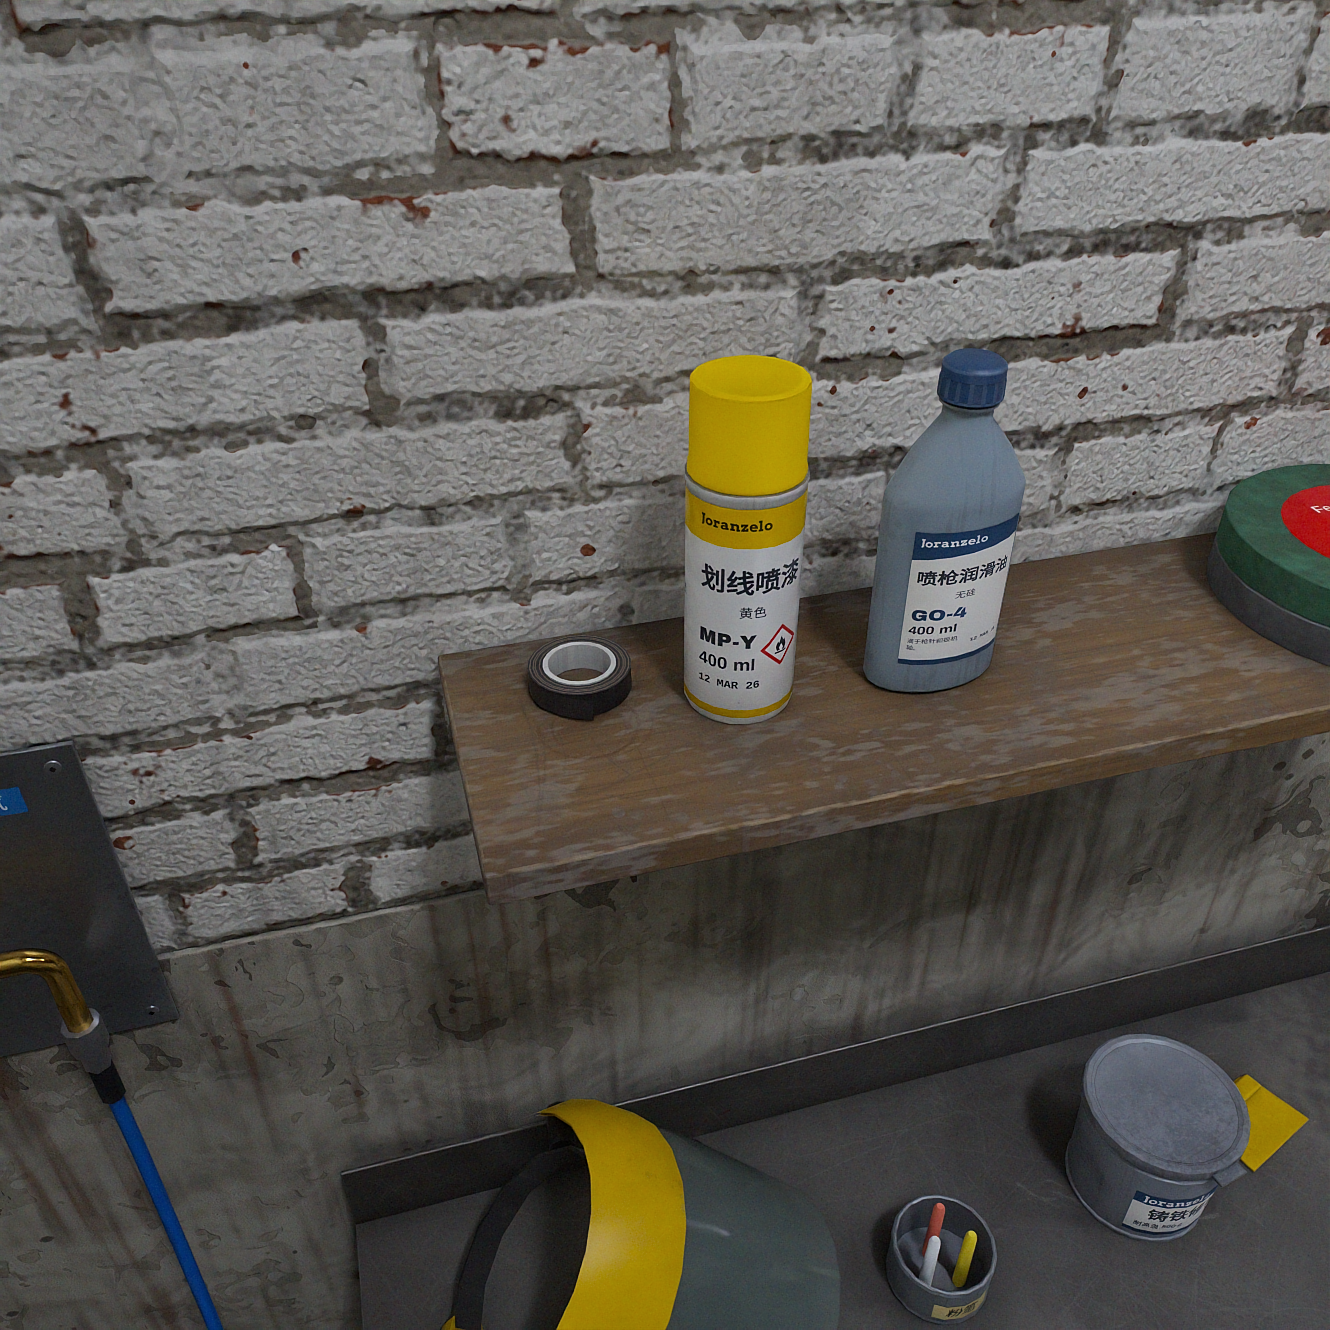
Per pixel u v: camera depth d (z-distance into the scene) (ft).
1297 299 2.518
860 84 2.011
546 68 1.864
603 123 1.933
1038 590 2.606
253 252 1.899
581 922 3.000
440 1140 3.358
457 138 1.886
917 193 2.150
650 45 1.886
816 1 1.916
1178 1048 3.359
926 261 2.231
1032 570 2.676
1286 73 2.214
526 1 1.803
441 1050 3.135
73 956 2.590
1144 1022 3.900
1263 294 2.486
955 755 2.145
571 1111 2.927
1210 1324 3.114
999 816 3.218
